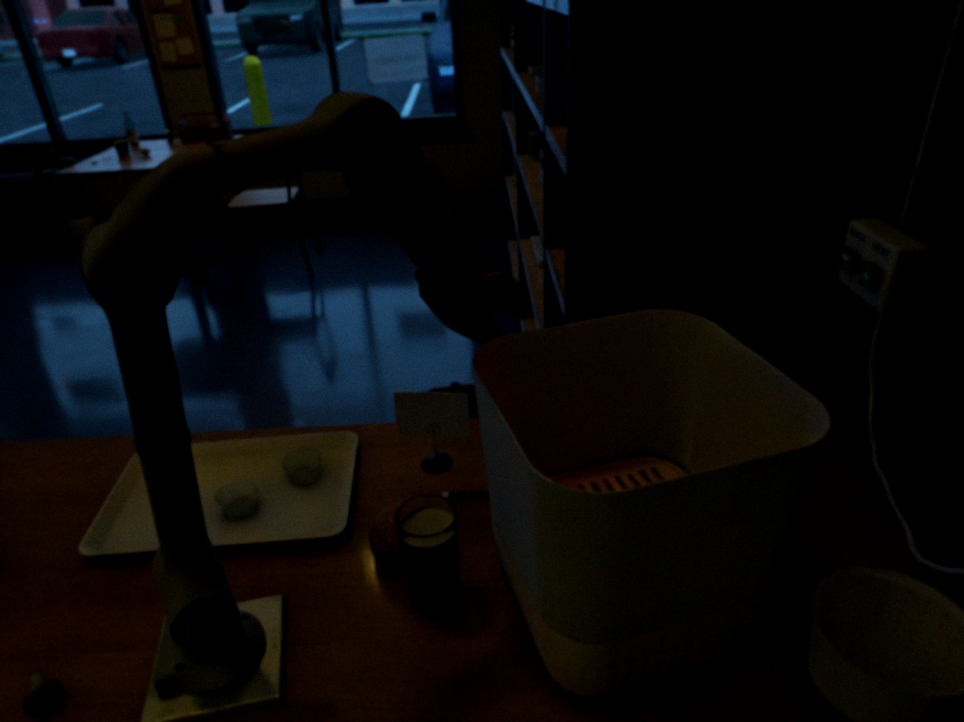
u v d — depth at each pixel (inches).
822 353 43.18
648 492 20.81
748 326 55.06
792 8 44.32
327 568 34.41
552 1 52.81
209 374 124.65
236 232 196.90
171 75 189.46
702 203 50.68
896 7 33.85
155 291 20.81
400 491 39.34
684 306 54.84
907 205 33.17
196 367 127.24
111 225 19.94
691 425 32.38
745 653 28.84
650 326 31.46
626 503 20.79
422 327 136.77
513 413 31.46
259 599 32.19
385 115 22.65
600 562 22.15
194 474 25.19
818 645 26.35
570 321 55.38
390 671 29.03
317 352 129.89
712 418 30.66
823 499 36.80
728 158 49.06
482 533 36.03
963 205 29.92
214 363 128.24
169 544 25.48
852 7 37.67
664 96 46.91
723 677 27.92
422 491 39.25
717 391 30.01
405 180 24.19
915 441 34.15
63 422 112.97
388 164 23.45
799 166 44.86
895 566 32.48
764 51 45.55
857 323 38.93
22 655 30.65
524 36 95.55
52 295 162.50
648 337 31.70
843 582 28.37
